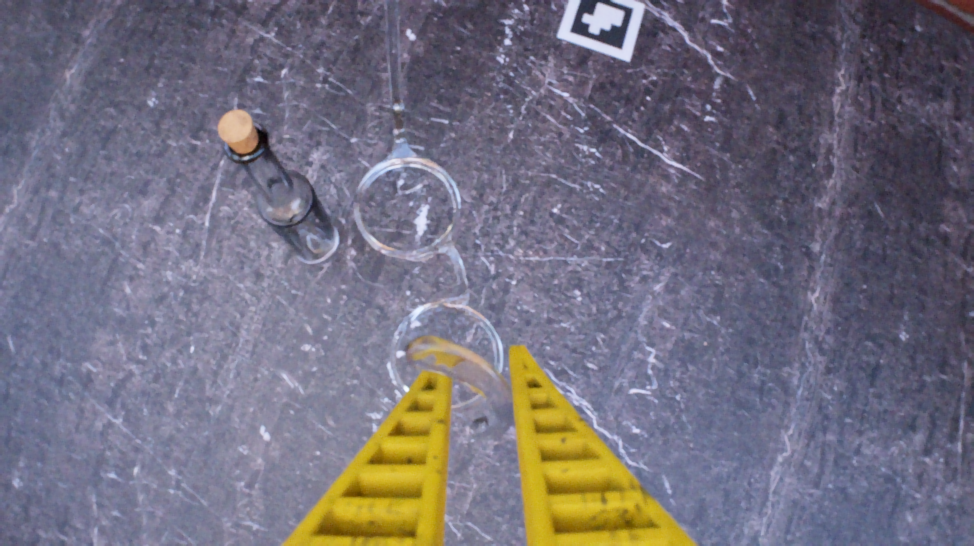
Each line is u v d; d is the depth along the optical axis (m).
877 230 0.590
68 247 0.540
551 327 0.551
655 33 0.620
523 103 0.594
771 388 0.550
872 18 0.649
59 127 0.565
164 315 0.534
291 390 0.527
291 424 0.521
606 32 0.616
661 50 0.616
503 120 0.589
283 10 0.603
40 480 0.493
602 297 0.559
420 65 0.597
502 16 0.614
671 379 0.547
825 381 0.554
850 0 0.652
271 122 0.577
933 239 0.593
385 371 0.535
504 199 0.573
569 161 0.584
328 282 0.549
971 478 0.540
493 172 0.578
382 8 0.609
